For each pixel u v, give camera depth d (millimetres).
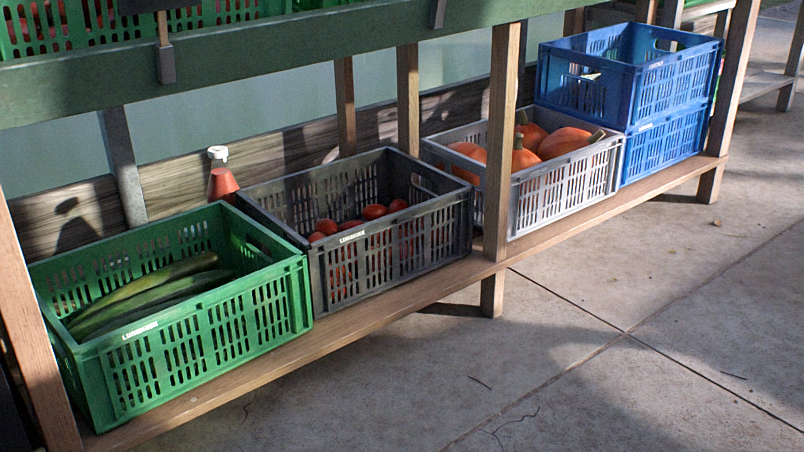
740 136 2546
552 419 1311
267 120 1890
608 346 1502
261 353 1238
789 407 1329
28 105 800
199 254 1395
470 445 1257
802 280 1710
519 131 1797
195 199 1783
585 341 1514
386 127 2092
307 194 1564
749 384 1387
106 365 1050
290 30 965
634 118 1736
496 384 1398
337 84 1801
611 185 1771
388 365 1454
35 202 1540
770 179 2221
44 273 1224
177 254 1389
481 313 1610
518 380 1407
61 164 1596
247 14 963
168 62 863
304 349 1266
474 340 1523
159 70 868
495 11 1204
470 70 2297
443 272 1486
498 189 1438
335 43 1026
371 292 1395
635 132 1776
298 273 1242
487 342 1516
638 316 1591
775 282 1704
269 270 1184
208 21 915
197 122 1767
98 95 846
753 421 1298
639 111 1839
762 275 1732
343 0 1029
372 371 1438
